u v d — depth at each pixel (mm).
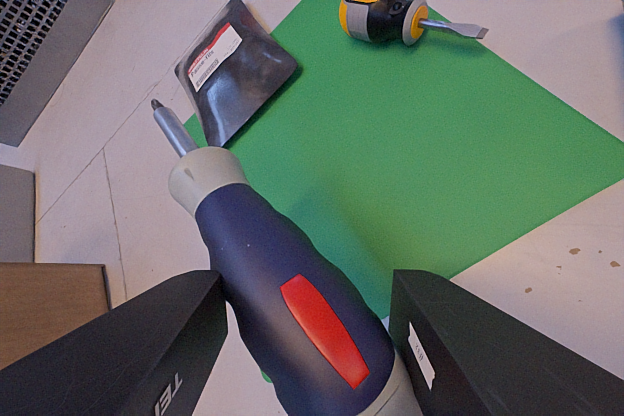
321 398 66
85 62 473
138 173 313
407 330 79
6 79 465
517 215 133
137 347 55
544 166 133
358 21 176
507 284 133
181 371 61
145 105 342
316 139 200
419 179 159
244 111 227
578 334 118
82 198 364
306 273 81
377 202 168
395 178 166
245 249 86
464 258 140
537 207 130
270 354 73
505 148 142
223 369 198
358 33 184
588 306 118
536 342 59
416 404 72
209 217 97
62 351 54
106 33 458
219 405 193
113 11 465
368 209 170
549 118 136
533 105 141
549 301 124
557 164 131
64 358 53
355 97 193
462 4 176
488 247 136
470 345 58
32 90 491
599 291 118
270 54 222
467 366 52
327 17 223
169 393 55
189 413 65
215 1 320
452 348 57
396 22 164
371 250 163
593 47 138
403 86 177
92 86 436
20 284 235
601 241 121
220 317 87
